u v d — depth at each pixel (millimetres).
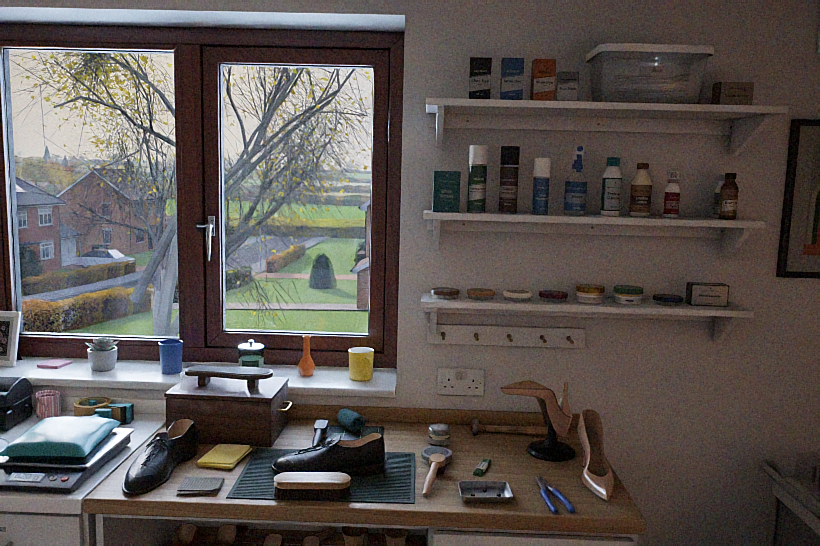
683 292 2076
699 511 2167
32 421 2067
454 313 2104
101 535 1647
